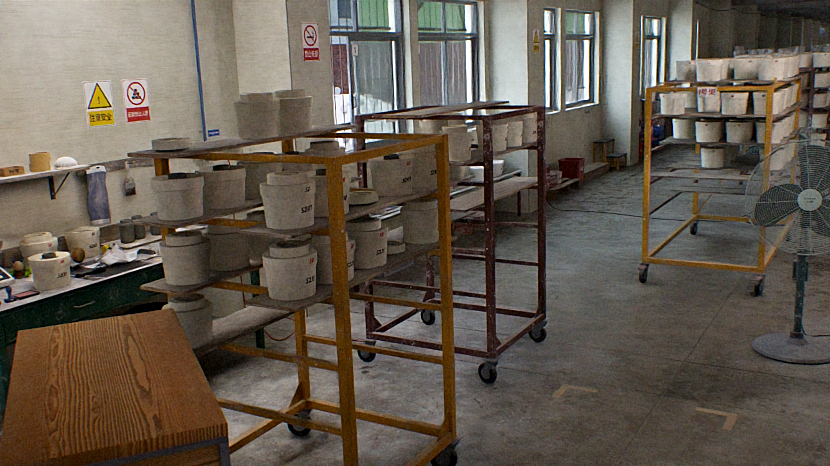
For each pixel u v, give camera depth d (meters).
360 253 3.117
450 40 8.788
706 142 6.649
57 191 4.570
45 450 1.848
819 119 10.023
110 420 1.992
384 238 3.141
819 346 4.884
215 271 3.182
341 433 2.920
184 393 2.139
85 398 2.131
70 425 1.973
